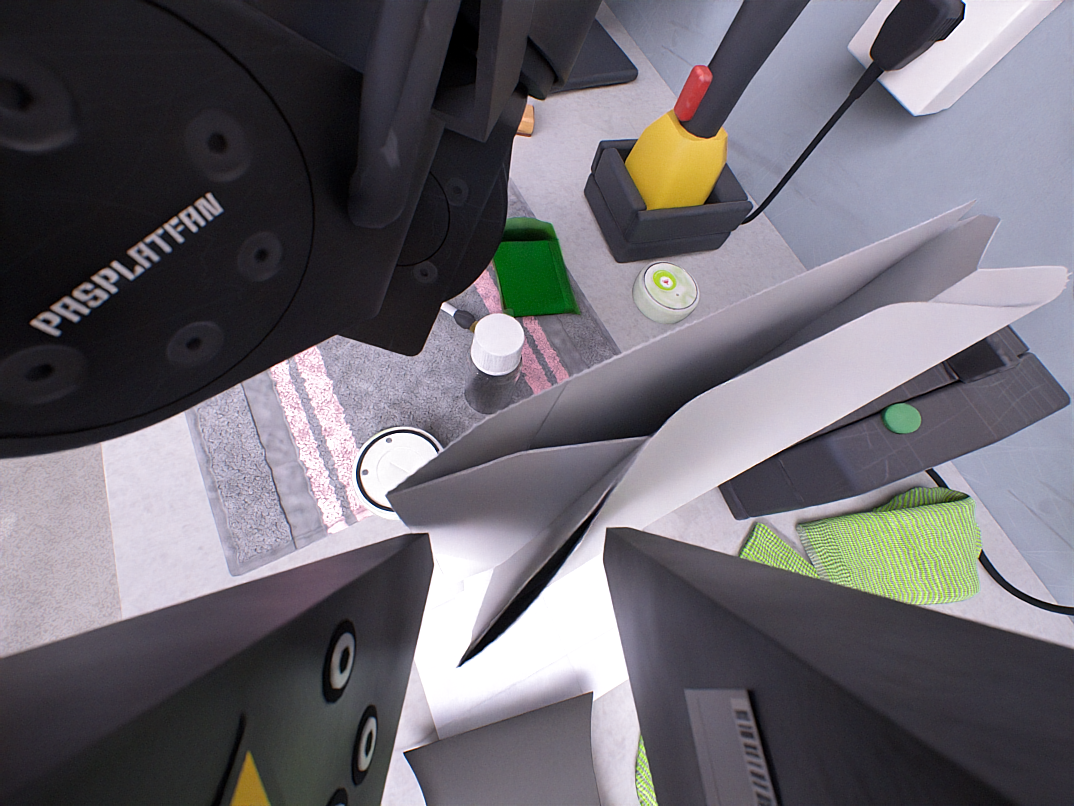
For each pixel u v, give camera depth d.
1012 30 0.263
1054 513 0.342
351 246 0.065
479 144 0.095
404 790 0.227
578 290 0.380
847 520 0.337
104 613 0.922
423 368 0.320
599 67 0.500
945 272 0.090
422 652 0.252
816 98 0.400
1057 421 0.323
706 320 0.062
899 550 0.323
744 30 0.272
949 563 0.313
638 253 0.394
